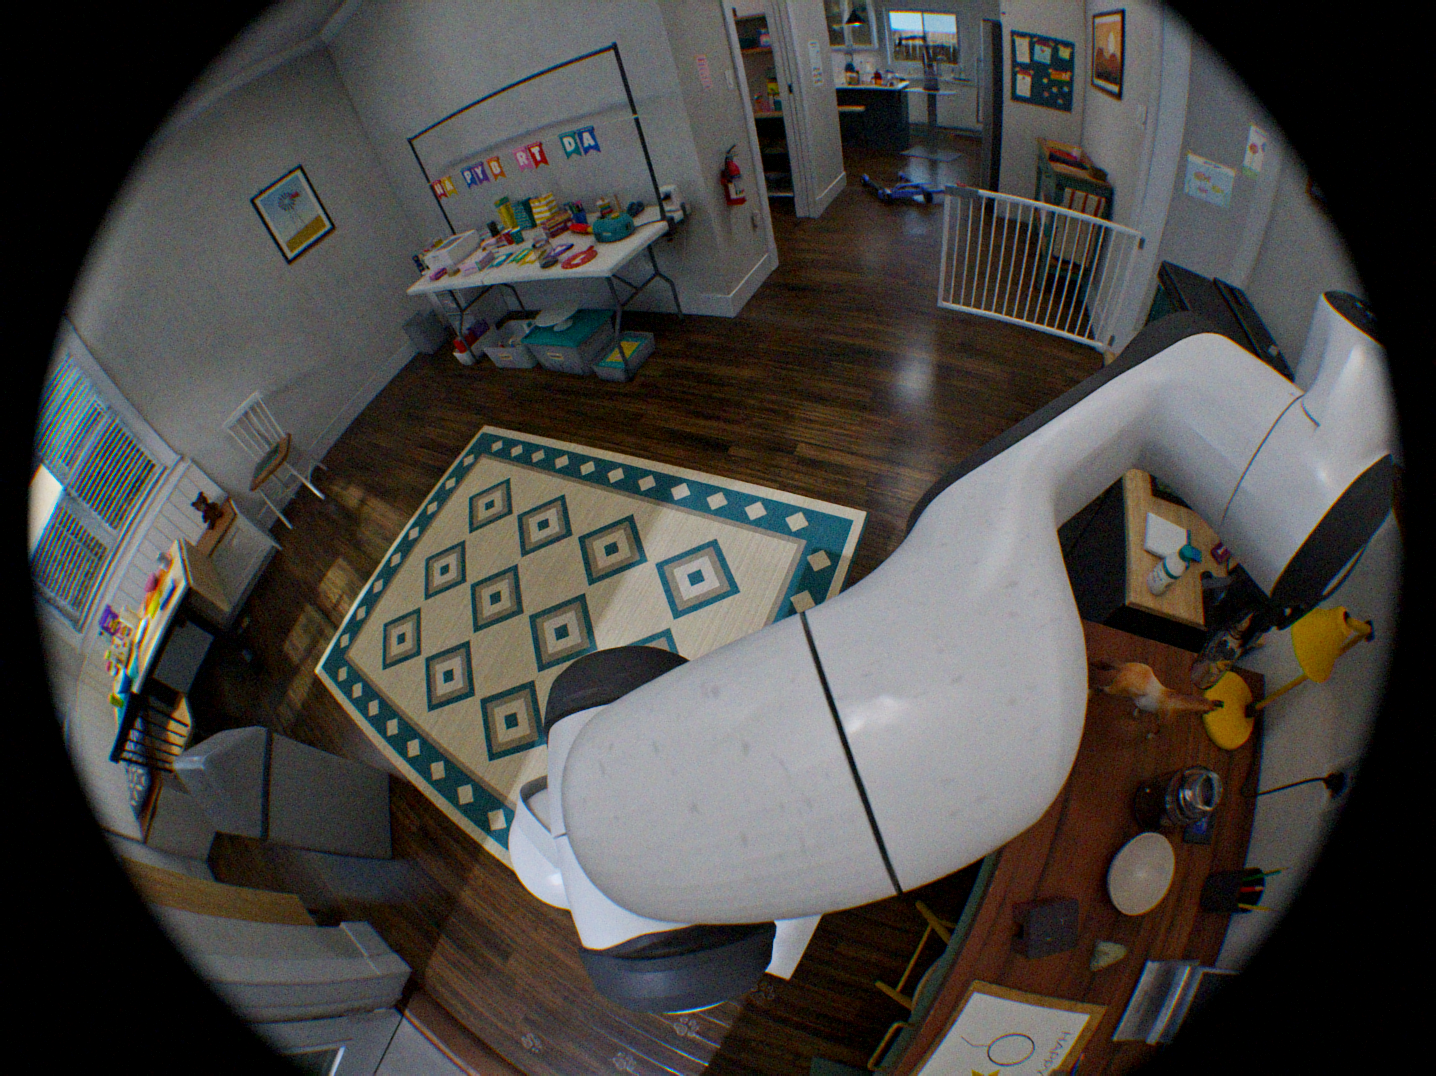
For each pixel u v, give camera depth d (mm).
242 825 750
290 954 667
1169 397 167
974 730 105
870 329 2435
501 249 2438
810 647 147
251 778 855
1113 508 855
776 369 2365
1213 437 145
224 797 730
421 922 1135
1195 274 679
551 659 1684
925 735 107
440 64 1697
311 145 1925
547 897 242
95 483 1256
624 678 244
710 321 2744
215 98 1011
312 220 2246
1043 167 2242
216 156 1304
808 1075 738
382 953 1003
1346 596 307
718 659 154
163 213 1151
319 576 2235
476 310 3227
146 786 988
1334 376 82
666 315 2888
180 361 1710
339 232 2499
